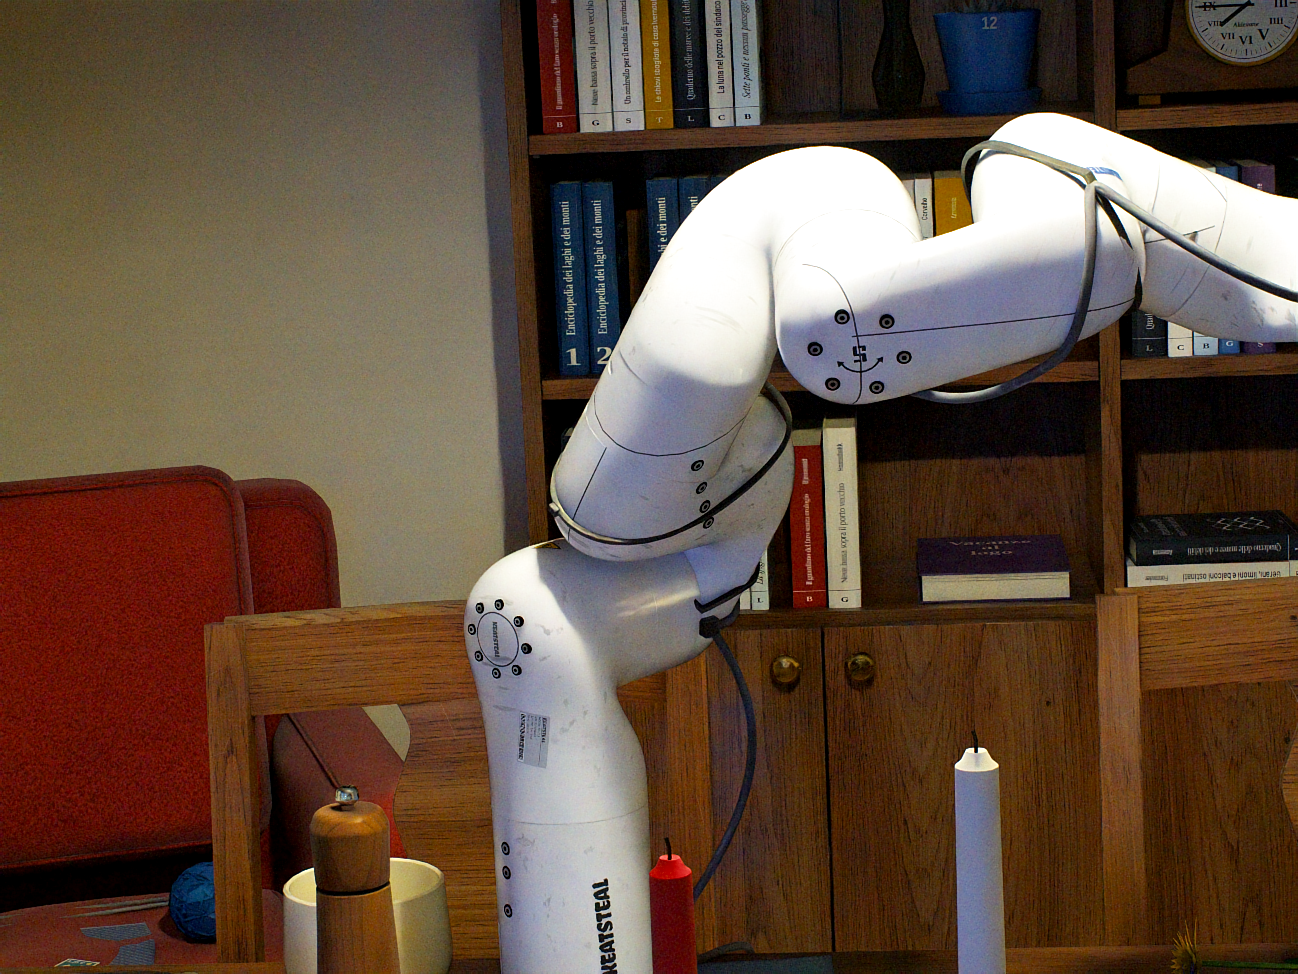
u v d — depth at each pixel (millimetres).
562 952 1724
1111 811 2286
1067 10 3389
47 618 3253
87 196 3541
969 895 1118
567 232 3239
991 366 1525
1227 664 2293
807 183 1592
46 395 3589
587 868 1716
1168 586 2291
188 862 3414
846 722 3246
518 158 3187
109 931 3095
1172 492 3479
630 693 2329
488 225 3510
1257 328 1574
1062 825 3248
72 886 3393
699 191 3221
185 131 3518
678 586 1748
